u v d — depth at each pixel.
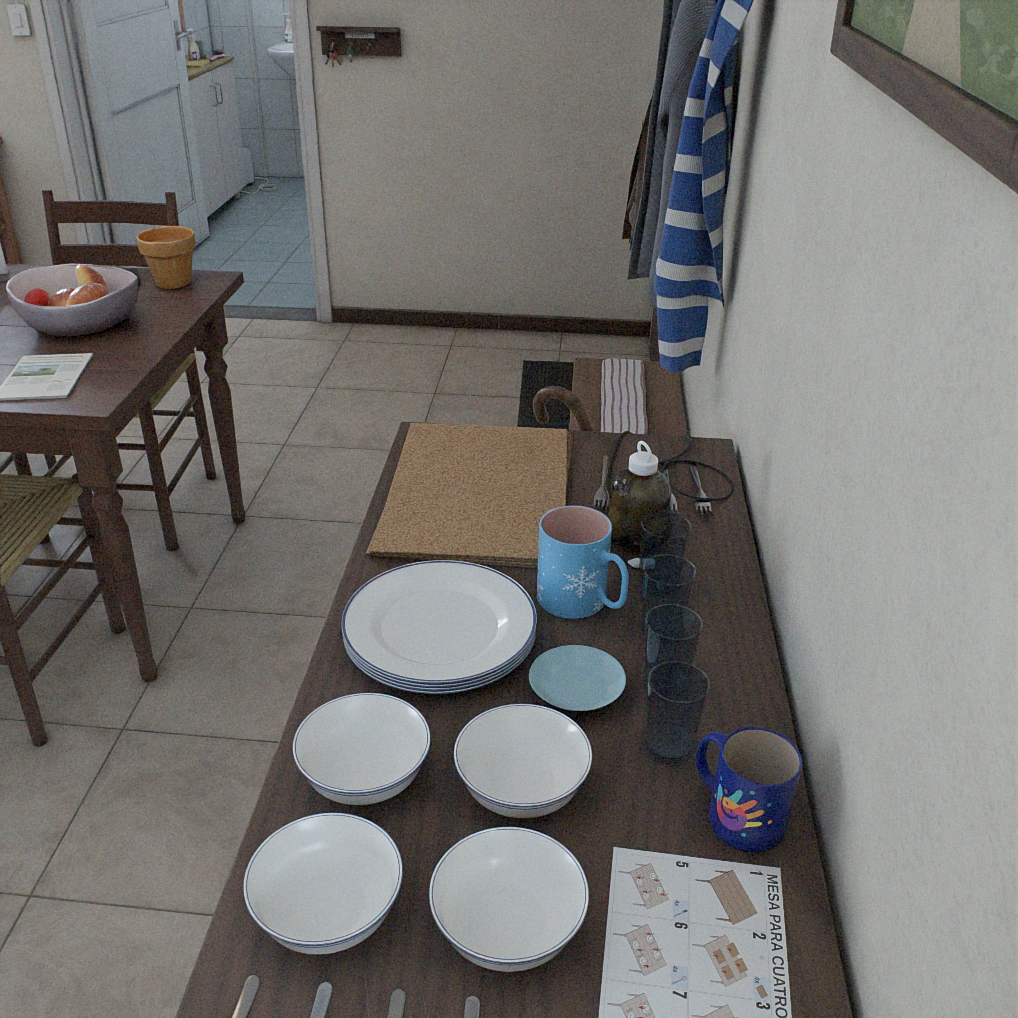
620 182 3.889
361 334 4.195
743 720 1.180
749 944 0.927
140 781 2.114
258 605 2.635
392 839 0.962
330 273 4.190
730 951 0.921
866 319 1.004
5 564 2.006
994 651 0.655
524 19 3.600
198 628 2.550
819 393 1.189
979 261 0.717
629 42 3.612
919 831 0.769
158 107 4.614
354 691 1.212
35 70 3.830
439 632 1.276
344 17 3.644
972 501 0.708
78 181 4.057
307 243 5.225
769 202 1.587
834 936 0.935
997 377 0.675
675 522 1.542
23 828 2.000
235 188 5.761
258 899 0.929
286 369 3.889
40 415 1.930
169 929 1.815
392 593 1.329
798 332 1.323
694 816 1.057
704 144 1.755
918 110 0.801
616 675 1.224
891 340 0.917
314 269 4.183
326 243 4.121
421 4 3.600
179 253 2.452
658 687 1.227
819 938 0.934
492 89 3.741
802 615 1.211
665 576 1.422
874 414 0.960
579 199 3.938
